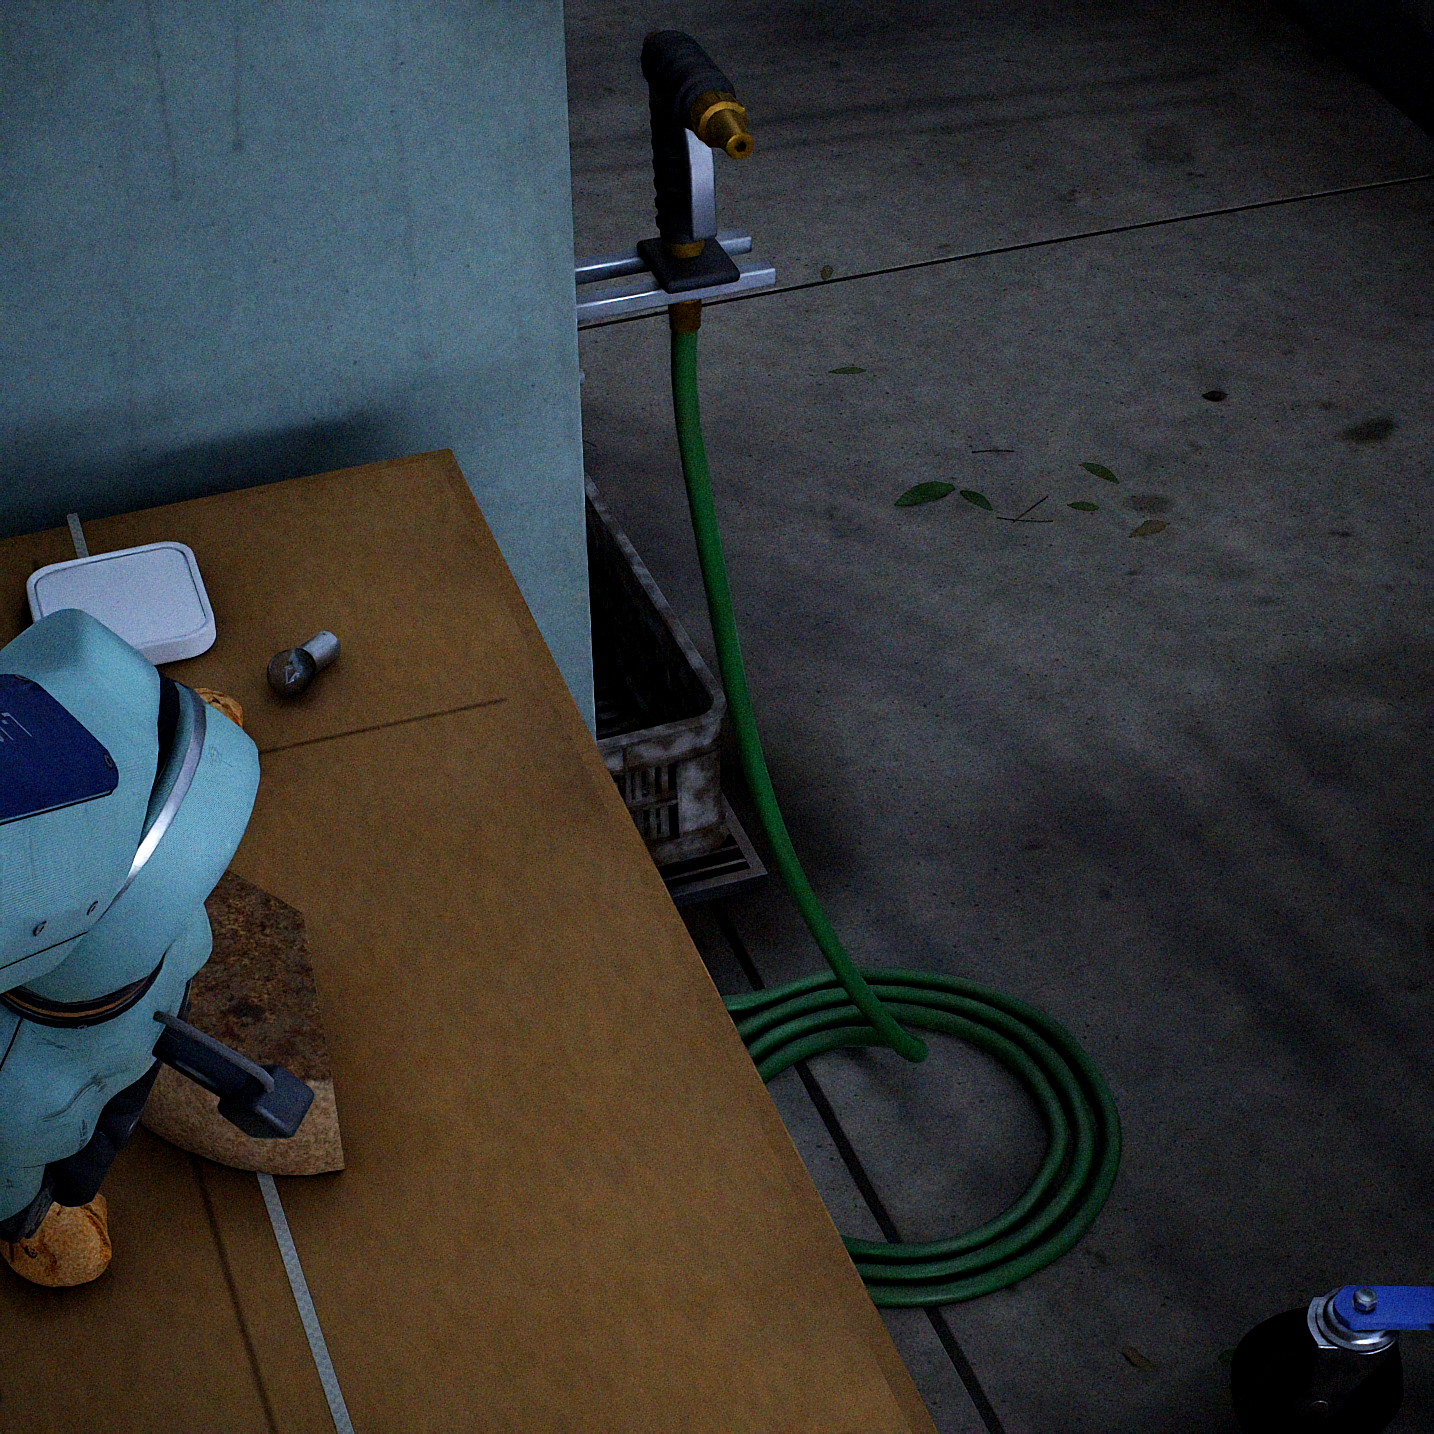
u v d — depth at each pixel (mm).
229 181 1583
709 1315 1140
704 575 1923
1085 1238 2222
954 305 3321
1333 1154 2284
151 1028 883
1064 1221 2236
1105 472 3047
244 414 1673
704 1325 1136
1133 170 3581
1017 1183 2269
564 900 1333
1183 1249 2210
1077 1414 2087
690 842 2531
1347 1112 2320
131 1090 997
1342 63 3830
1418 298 3334
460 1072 1248
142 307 1610
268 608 1513
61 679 721
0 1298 1146
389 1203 1188
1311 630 2829
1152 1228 2228
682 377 1827
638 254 1793
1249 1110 2325
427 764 1411
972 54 3845
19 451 1635
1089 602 2869
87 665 741
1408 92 3685
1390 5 3676
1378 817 2607
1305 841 2583
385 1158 1208
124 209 1571
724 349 3250
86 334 1607
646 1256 1165
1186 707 2736
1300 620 2842
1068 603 2868
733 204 3517
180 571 1517
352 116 1586
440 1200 1189
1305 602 2865
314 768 1410
